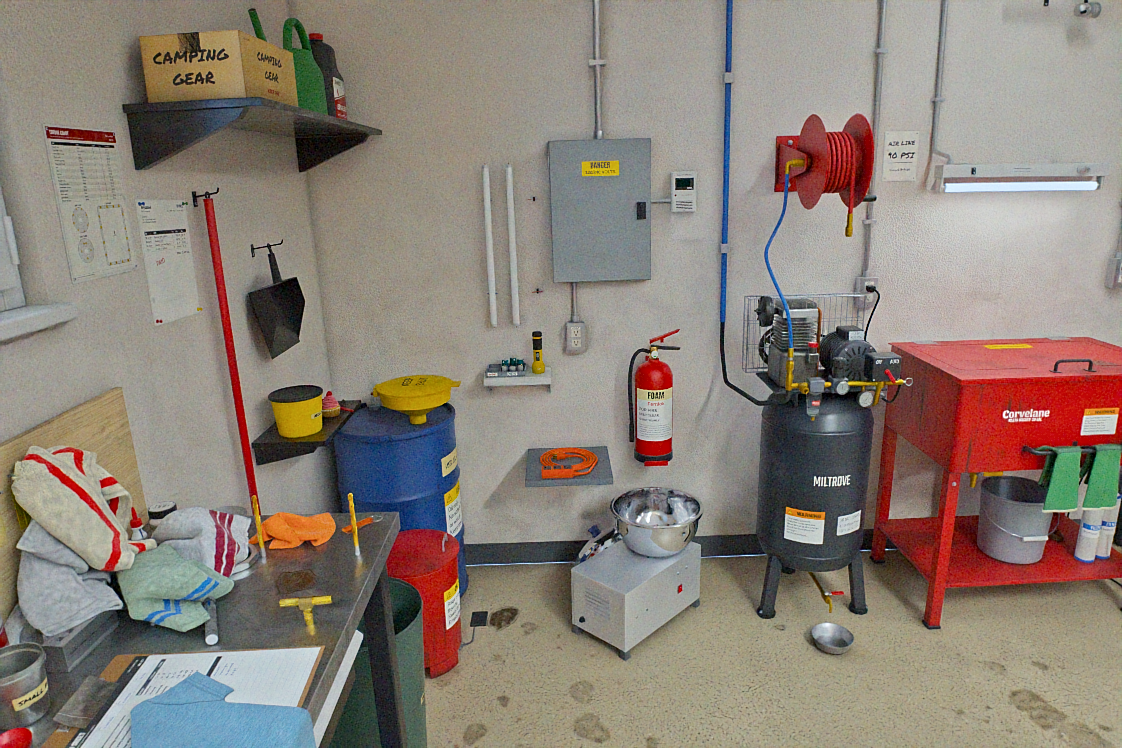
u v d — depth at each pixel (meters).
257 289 2.097
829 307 2.768
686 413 2.876
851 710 2.137
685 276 2.730
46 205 1.244
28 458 1.111
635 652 2.447
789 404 2.445
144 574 1.147
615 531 2.735
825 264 2.724
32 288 1.238
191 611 1.137
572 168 2.519
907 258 2.721
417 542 2.374
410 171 2.615
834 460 2.379
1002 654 2.350
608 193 2.544
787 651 2.421
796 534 2.484
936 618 2.491
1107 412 2.282
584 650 2.467
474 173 2.619
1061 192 2.659
